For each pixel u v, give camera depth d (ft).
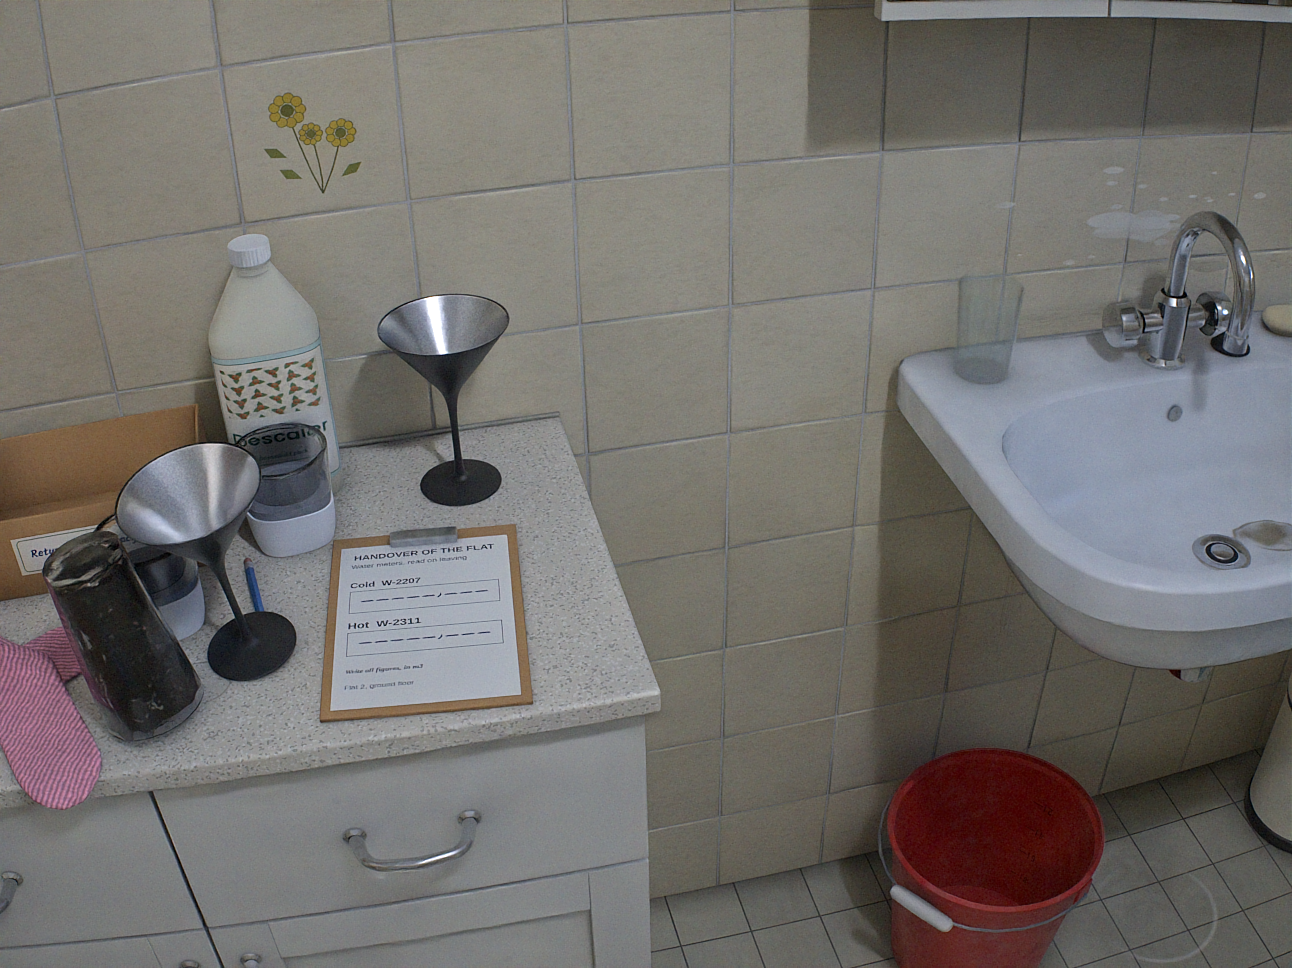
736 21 3.919
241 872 3.554
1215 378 4.613
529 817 3.668
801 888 6.168
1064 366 4.627
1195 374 4.590
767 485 4.927
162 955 3.690
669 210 4.228
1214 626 3.665
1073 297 4.767
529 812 3.657
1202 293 4.630
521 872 3.794
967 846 5.988
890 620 5.462
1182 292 4.477
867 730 5.810
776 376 4.671
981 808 5.869
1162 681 6.148
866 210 4.382
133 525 3.199
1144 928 5.822
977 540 5.326
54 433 4.045
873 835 6.253
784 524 5.048
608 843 3.804
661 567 5.029
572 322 4.375
